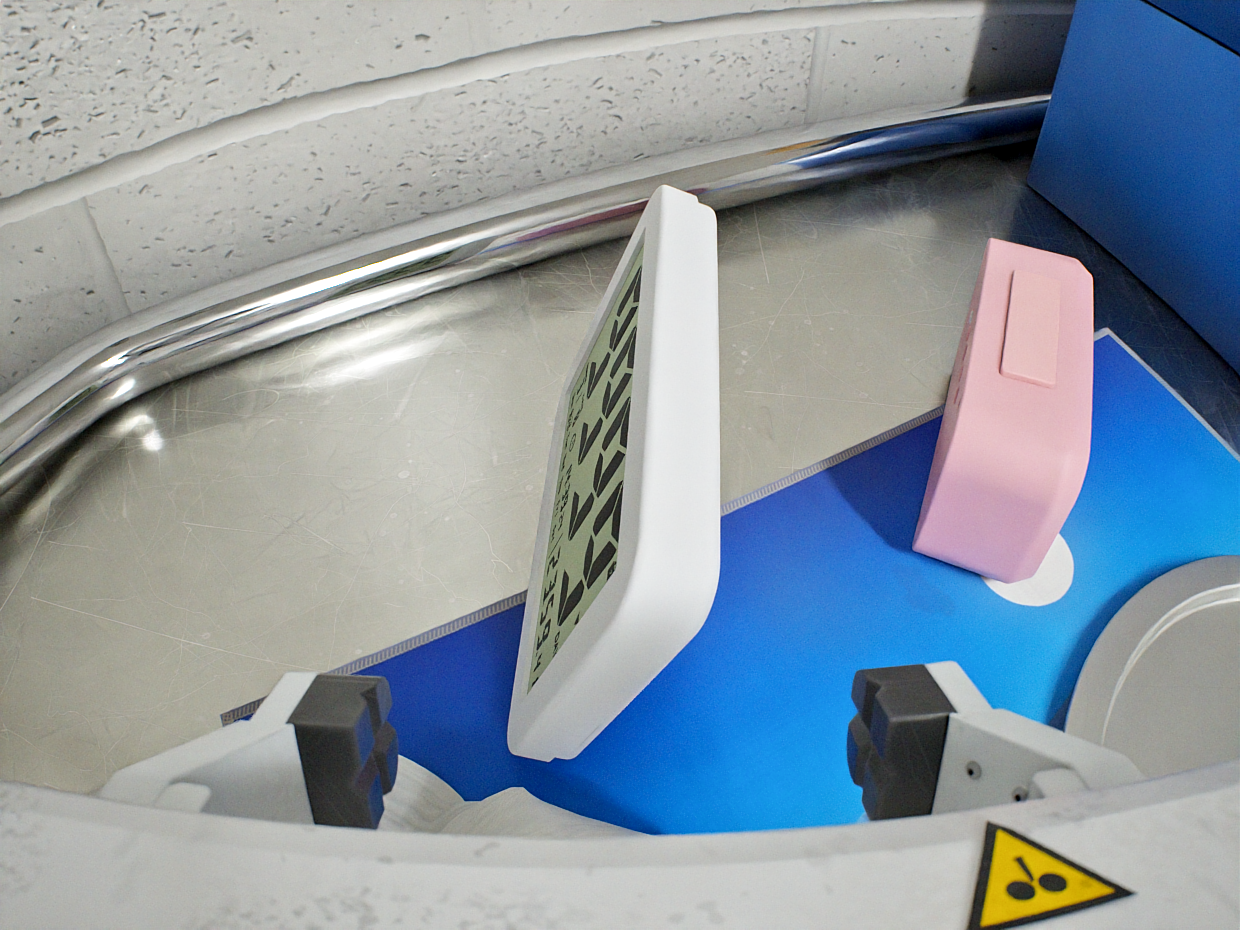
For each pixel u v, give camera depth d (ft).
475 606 0.996
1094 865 0.192
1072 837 0.205
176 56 1.032
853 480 1.112
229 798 0.302
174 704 0.896
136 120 1.068
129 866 0.194
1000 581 0.974
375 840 0.222
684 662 0.942
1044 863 0.195
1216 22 1.073
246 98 1.131
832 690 0.919
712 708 0.906
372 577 1.019
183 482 1.108
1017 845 0.204
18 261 1.113
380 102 1.237
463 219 1.292
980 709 0.335
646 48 1.365
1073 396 0.871
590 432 0.916
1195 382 1.267
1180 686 0.892
